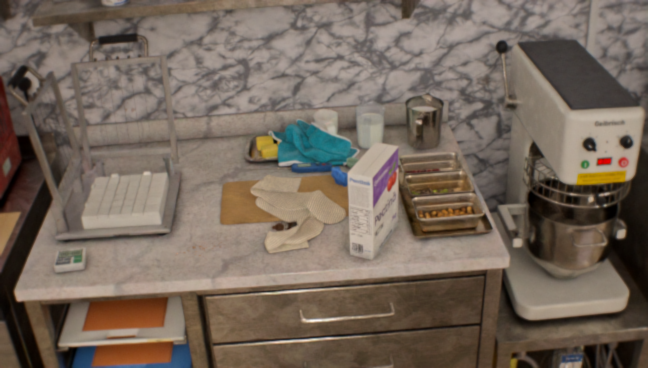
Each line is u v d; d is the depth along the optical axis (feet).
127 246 6.282
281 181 7.014
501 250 5.998
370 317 6.023
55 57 7.432
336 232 6.324
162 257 6.129
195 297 6.006
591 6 7.439
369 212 5.761
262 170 7.269
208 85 7.690
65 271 5.988
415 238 6.198
